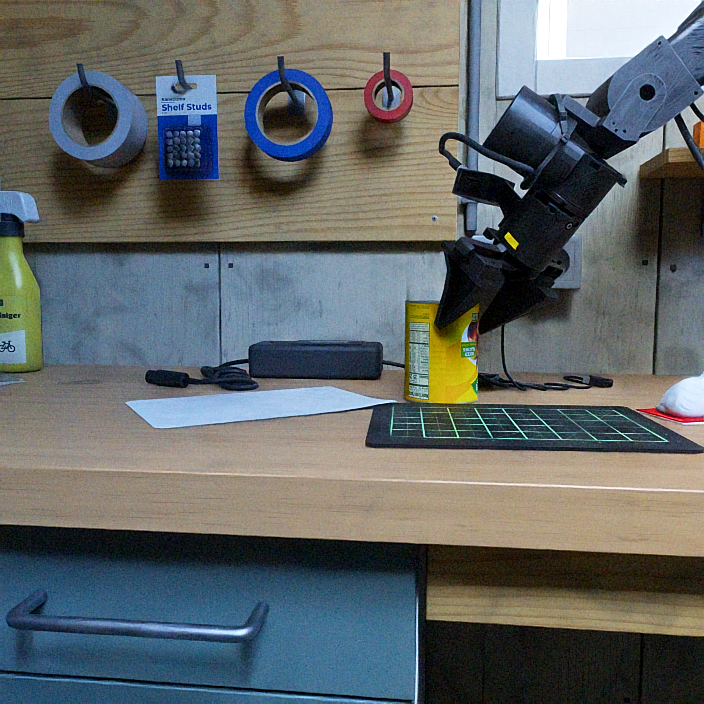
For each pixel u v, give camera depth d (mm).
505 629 965
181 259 971
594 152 611
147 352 990
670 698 946
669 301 898
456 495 398
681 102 553
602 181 564
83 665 472
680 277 894
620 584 434
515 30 885
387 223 914
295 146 856
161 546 457
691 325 898
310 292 954
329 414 608
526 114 556
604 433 516
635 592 434
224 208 938
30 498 430
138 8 927
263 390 751
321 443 494
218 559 453
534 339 923
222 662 460
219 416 591
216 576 455
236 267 963
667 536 386
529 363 927
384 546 439
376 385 793
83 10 936
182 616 460
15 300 881
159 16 924
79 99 896
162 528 422
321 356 837
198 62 924
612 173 569
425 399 663
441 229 906
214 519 417
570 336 917
